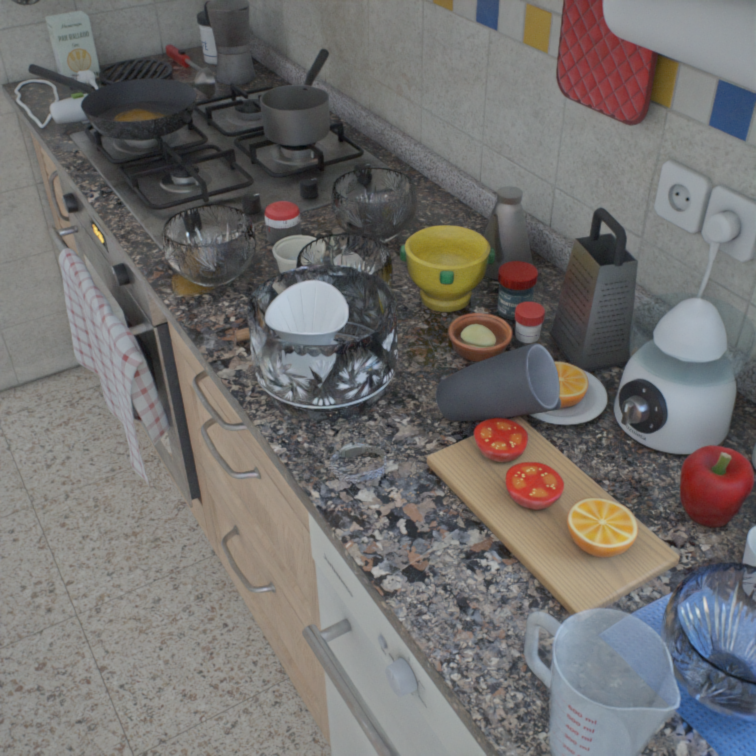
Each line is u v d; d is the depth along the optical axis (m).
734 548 1.035
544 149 1.478
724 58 0.825
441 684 0.915
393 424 1.210
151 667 1.951
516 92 1.492
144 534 2.251
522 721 0.868
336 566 1.161
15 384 2.712
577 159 1.415
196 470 1.880
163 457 2.033
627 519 1.006
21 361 2.681
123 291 1.785
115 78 2.200
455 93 1.645
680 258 1.294
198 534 2.249
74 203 1.908
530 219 1.550
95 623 2.042
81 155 1.892
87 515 2.303
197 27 2.420
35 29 2.213
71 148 1.920
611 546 0.975
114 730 1.836
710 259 1.201
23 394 2.691
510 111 1.522
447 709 0.976
